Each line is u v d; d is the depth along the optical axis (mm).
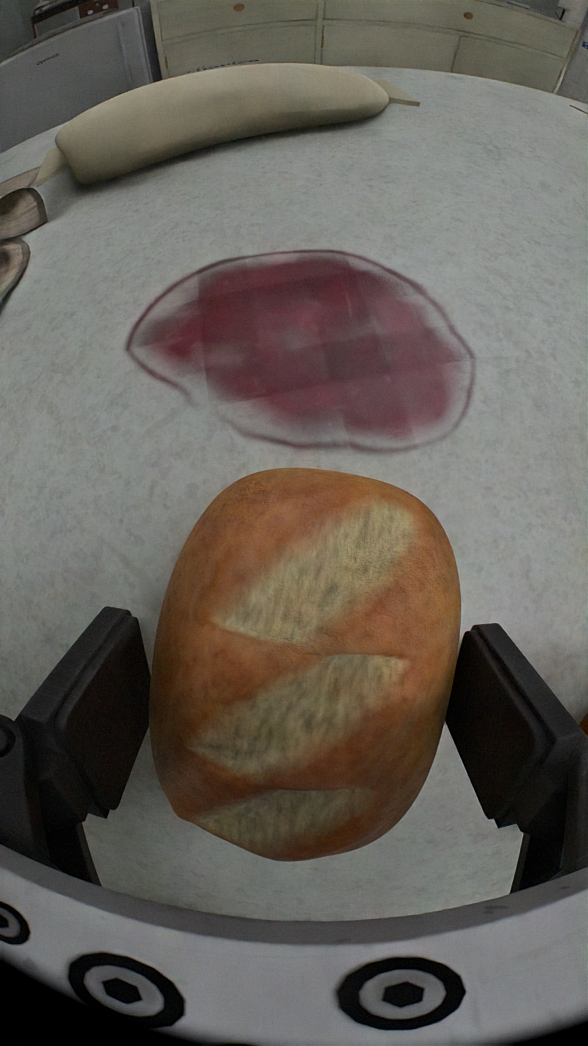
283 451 125
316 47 746
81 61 485
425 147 196
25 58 361
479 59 831
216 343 135
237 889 71
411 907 71
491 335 146
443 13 635
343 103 170
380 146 192
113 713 56
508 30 686
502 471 128
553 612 114
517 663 66
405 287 150
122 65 568
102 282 143
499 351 144
